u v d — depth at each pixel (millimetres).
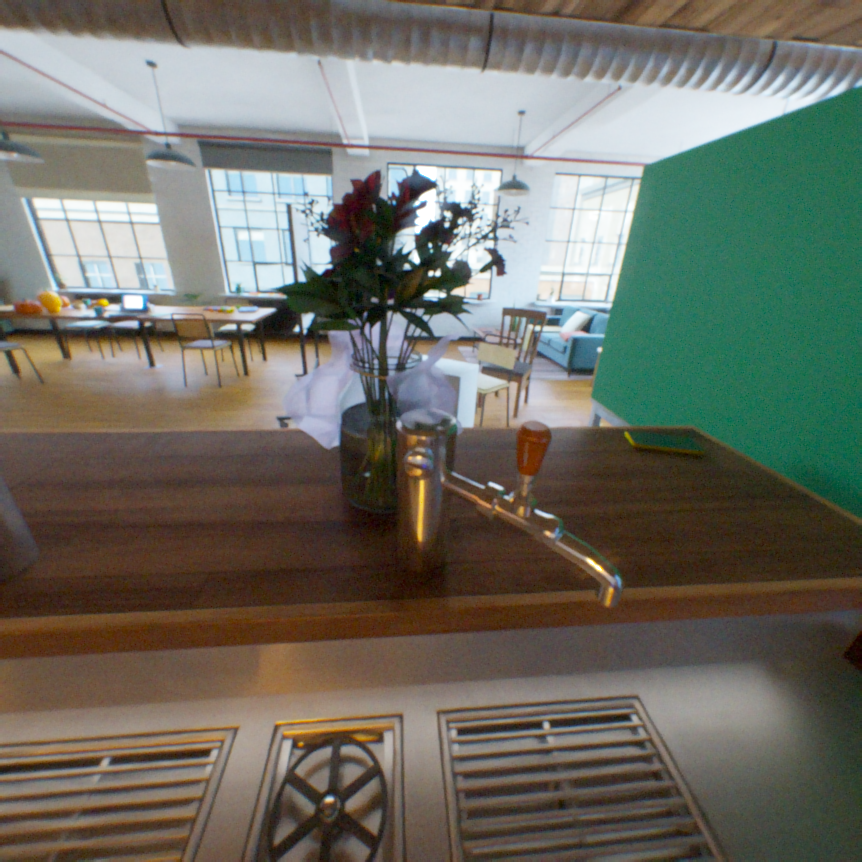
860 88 738
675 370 1222
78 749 445
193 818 397
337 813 409
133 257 6108
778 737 481
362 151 5475
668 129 4882
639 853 398
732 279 1017
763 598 477
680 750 464
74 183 5548
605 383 1627
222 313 4600
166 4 2000
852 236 750
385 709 495
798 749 470
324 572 482
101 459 720
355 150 5437
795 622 542
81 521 556
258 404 3762
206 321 3901
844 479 763
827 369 793
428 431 409
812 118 822
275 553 510
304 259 3367
